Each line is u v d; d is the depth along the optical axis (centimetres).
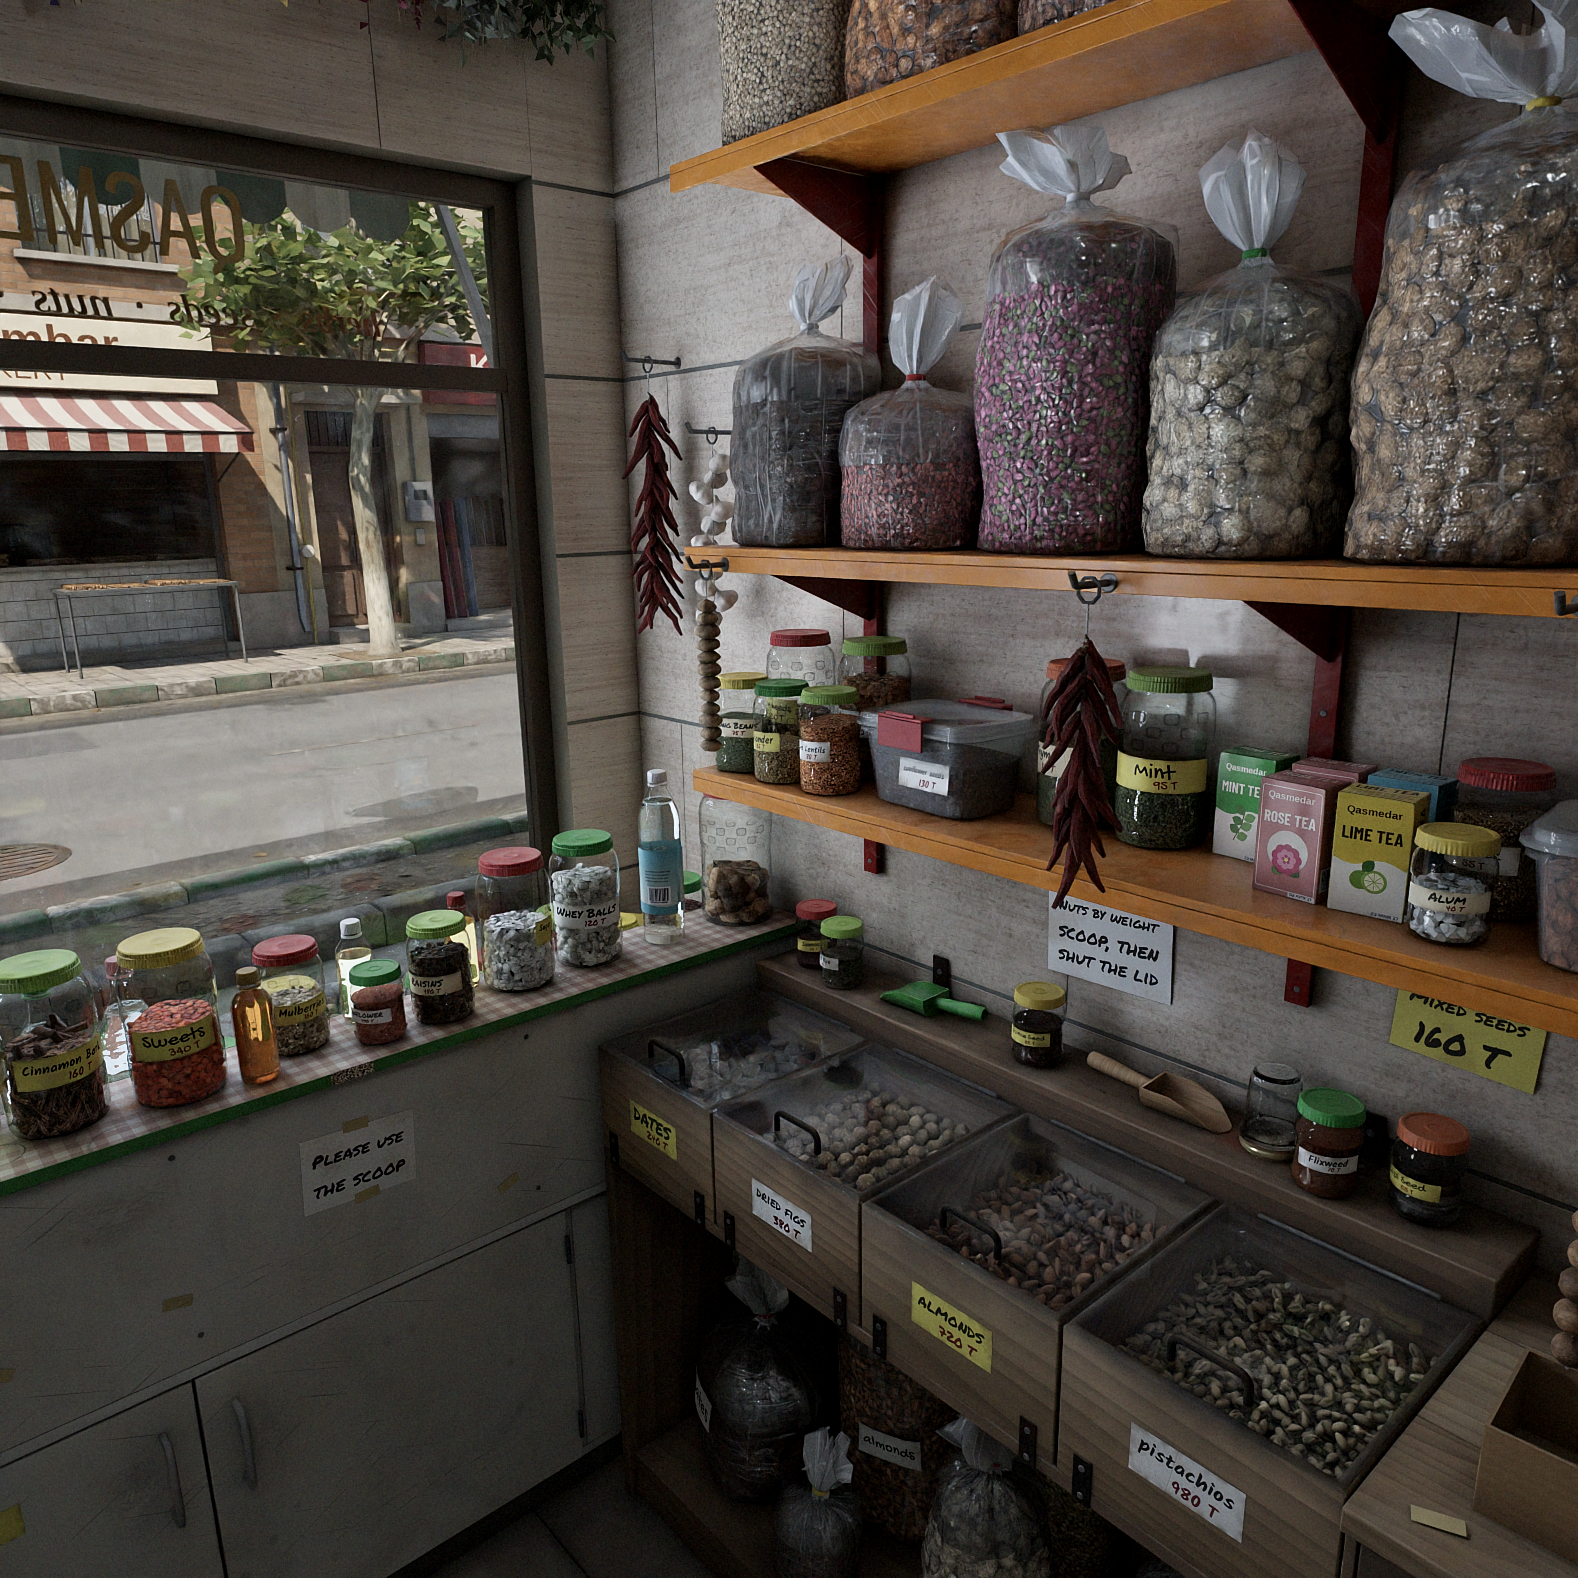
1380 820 116.0
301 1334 163.8
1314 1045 144.3
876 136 151.4
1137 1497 117.9
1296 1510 104.1
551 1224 189.2
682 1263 204.1
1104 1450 120.1
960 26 132.0
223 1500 160.5
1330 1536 102.0
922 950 193.0
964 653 175.1
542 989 184.6
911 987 190.2
